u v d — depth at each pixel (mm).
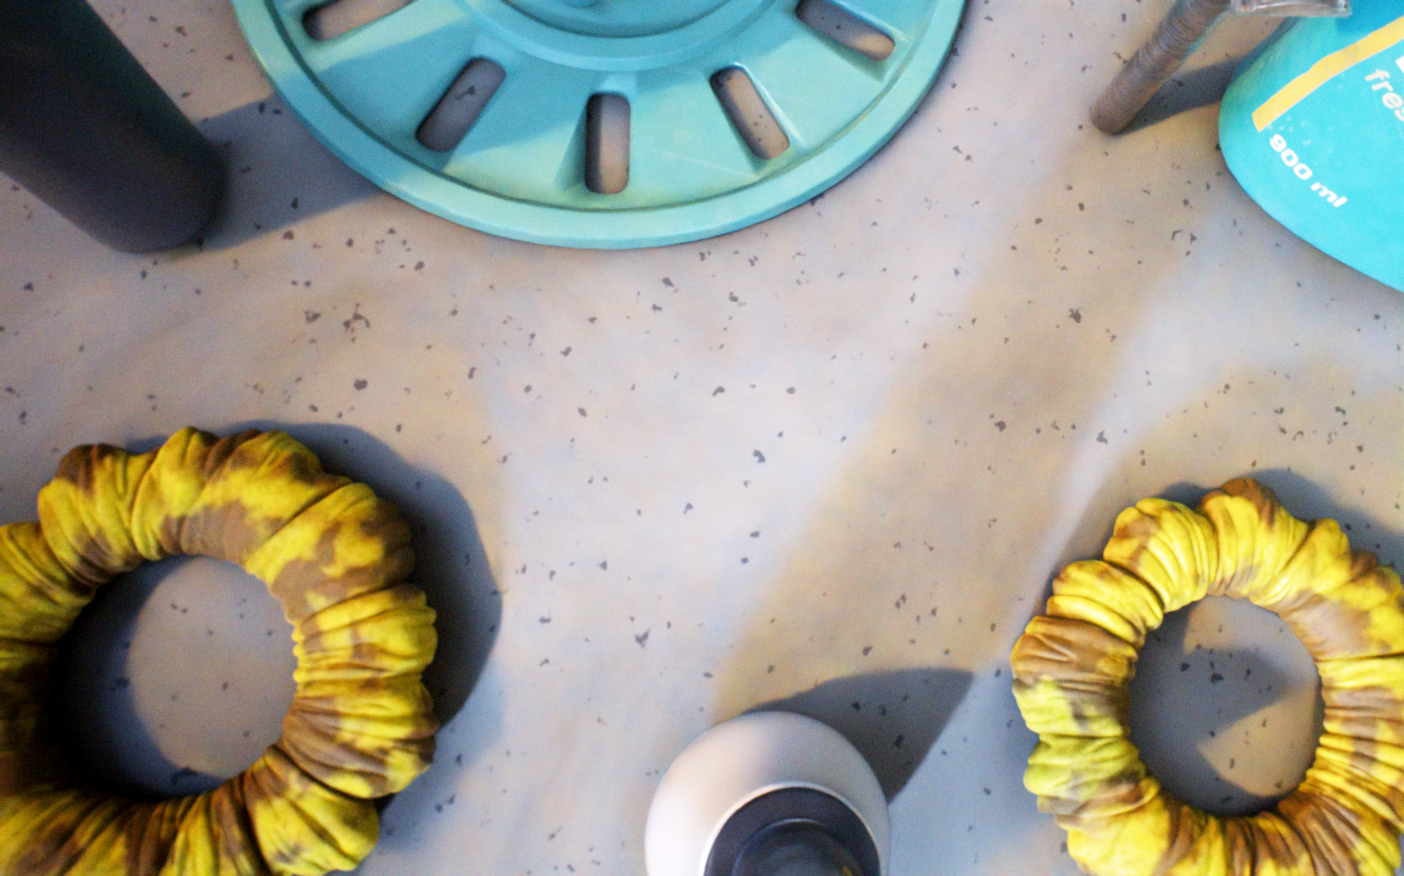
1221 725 315
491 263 318
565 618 296
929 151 349
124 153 251
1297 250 360
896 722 302
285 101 317
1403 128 295
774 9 349
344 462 297
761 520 310
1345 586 310
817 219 337
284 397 299
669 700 294
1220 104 370
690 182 329
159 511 268
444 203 313
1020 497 324
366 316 308
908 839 294
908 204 343
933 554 315
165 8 322
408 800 278
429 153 319
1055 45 366
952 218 344
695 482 310
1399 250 335
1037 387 334
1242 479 321
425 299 312
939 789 299
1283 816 298
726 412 317
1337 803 295
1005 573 317
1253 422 341
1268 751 315
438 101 326
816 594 308
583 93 332
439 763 282
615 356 316
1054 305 341
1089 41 368
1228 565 307
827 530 313
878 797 260
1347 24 299
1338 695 308
